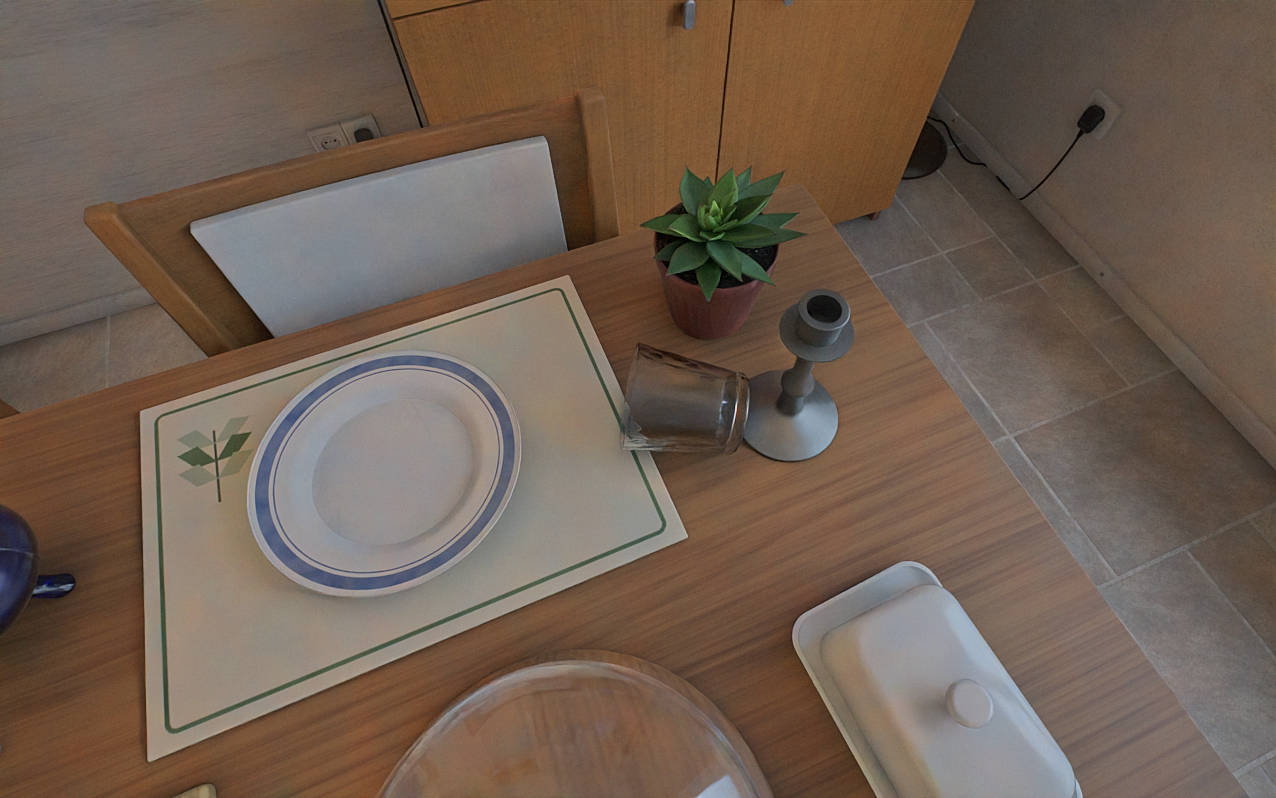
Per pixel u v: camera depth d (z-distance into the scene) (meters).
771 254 0.530
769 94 1.195
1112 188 1.493
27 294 1.443
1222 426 1.400
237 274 0.595
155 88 1.210
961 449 0.539
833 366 0.580
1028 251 1.652
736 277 0.480
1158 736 0.433
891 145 1.447
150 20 1.123
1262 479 1.338
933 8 1.176
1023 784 0.367
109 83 1.176
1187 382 1.456
